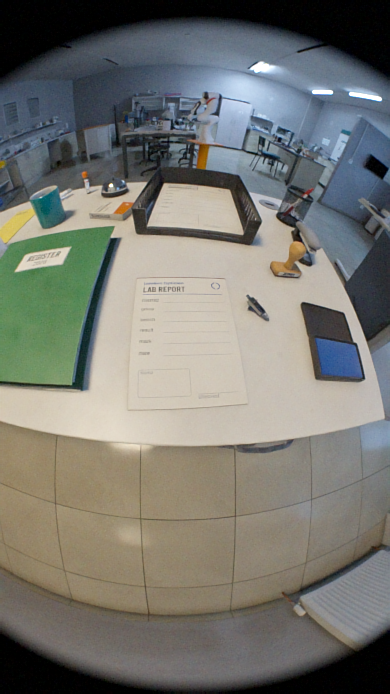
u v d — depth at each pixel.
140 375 0.239
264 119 3.093
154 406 0.226
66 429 0.203
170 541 0.679
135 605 0.453
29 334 0.210
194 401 0.234
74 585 0.450
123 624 0.305
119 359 0.247
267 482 0.840
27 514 0.599
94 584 0.487
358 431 0.982
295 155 2.158
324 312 0.319
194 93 2.396
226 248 0.361
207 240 0.366
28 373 0.190
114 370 0.240
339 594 0.313
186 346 0.262
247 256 0.358
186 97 2.482
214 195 0.456
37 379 0.190
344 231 2.214
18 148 1.556
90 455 0.811
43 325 0.218
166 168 0.439
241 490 0.817
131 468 0.814
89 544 0.608
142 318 0.272
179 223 0.368
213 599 0.518
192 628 0.335
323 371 0.256
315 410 0.245
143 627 0.311
